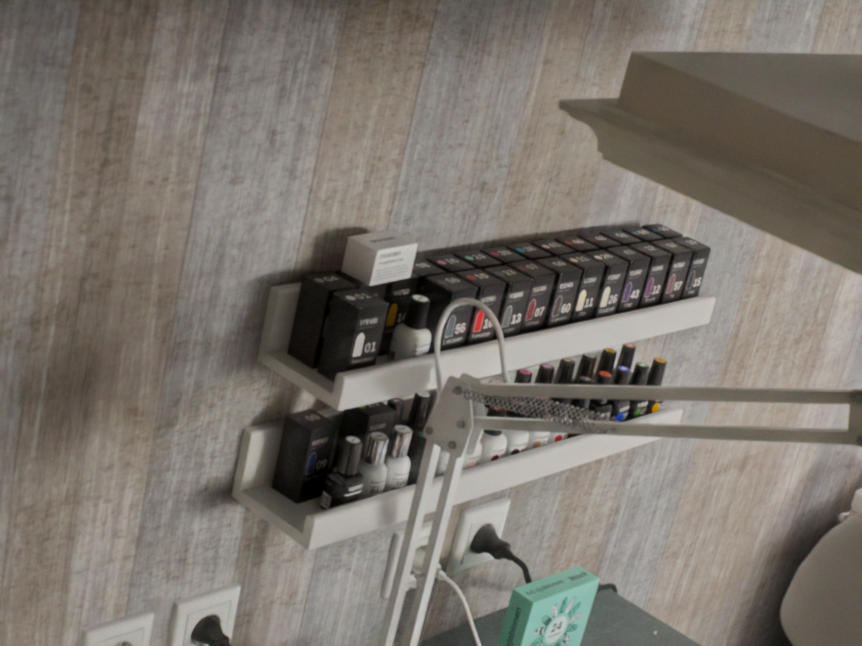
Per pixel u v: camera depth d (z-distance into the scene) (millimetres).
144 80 1277
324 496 1539
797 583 1202
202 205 1378
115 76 1254
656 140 1108
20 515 1362
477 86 1583
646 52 1154
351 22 1421
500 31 1575
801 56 1309
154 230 1349
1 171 1209
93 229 1300
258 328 1491
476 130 1609
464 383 1481
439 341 1509
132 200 1318
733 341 2194
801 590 1189
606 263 1705
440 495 1523
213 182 1377
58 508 1392
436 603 1903
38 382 1320
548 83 1664
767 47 1958
